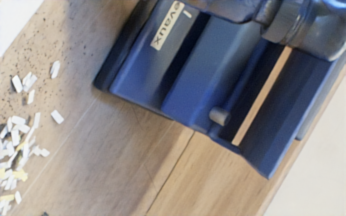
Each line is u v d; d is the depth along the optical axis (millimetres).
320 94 375
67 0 361
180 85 435
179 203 563
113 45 415
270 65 469
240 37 424
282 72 463
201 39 432
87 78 411
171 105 436
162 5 406
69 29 374
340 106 557
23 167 407
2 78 352
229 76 437
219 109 439
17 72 359
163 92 458
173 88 437
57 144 422
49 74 381
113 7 395
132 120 478
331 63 372
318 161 558
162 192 569
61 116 411
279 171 539
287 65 459
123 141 483
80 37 386
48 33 363
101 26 396
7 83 358
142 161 521
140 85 431
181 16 427
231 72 436
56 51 376
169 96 437
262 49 448
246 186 546
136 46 409
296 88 398
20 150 396
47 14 354
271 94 461
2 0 314
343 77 540
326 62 375
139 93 435
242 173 548
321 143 559
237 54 430
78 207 481
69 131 425
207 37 431
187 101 433
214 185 555
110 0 389
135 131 490
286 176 548
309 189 559
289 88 417
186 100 433
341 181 551
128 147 493
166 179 571
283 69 465
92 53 402
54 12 357
